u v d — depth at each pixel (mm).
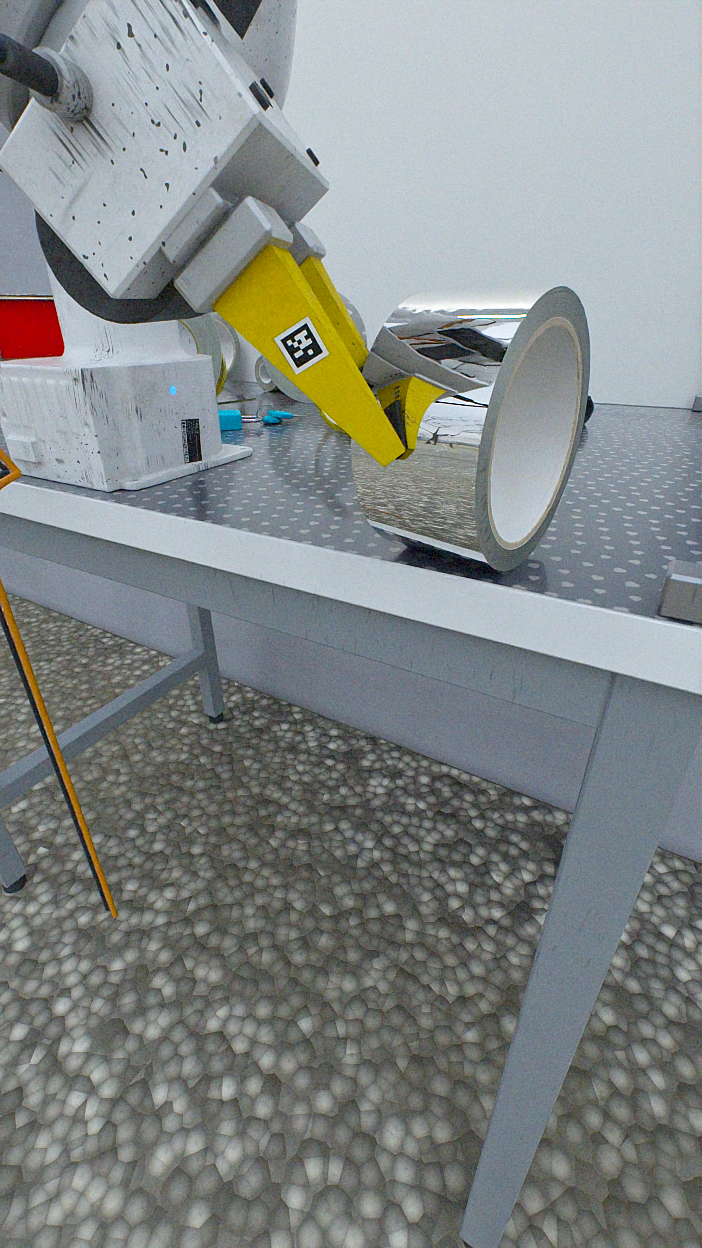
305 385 183
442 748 1249
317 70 709
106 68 132
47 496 376
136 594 1627
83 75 132
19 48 114
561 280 673
